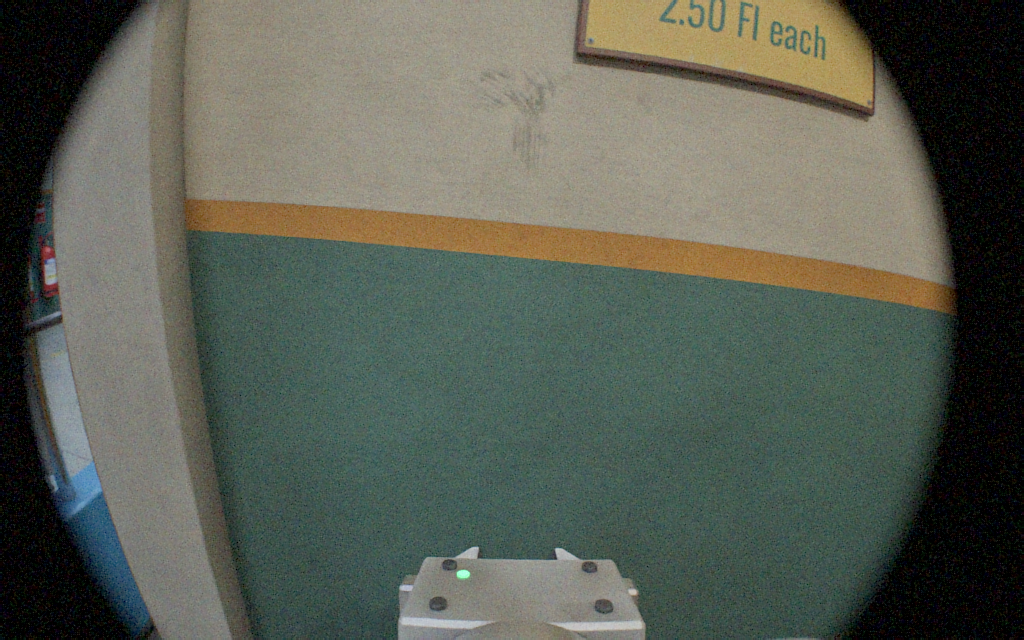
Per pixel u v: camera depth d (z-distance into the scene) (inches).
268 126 18.93
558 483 23.61
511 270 20.37
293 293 21.12
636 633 4.52
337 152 19.19
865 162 18.12
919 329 20.24
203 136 19.11
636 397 21.96
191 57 18.04
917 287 19.60
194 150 19.31
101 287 19.03
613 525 24.31
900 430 22.02
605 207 19.42
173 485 22.21
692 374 21.49
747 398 21.75
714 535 24.35
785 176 18.60
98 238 18.32
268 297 21.24
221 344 22.09
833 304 20.13
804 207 18.94
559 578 5.66
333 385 22.47
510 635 4.29
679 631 26.83
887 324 20.27
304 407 22.92
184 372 21.26
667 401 21.96
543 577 5.70
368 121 18.76
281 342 21.90
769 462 22.81
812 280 19.85
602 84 17.95
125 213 17.94
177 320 20.43
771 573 25.20
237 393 22.88
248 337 21.90
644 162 18.79
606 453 22.96
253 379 22.59
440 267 20.46
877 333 20.44
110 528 32.09
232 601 26.27
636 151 18.68
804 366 21.13
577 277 20.34
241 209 20.02
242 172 19.56
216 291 21.26
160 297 19.08
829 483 23.13
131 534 23.71
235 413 23.26
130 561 24.53
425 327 21.35
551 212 19.59
